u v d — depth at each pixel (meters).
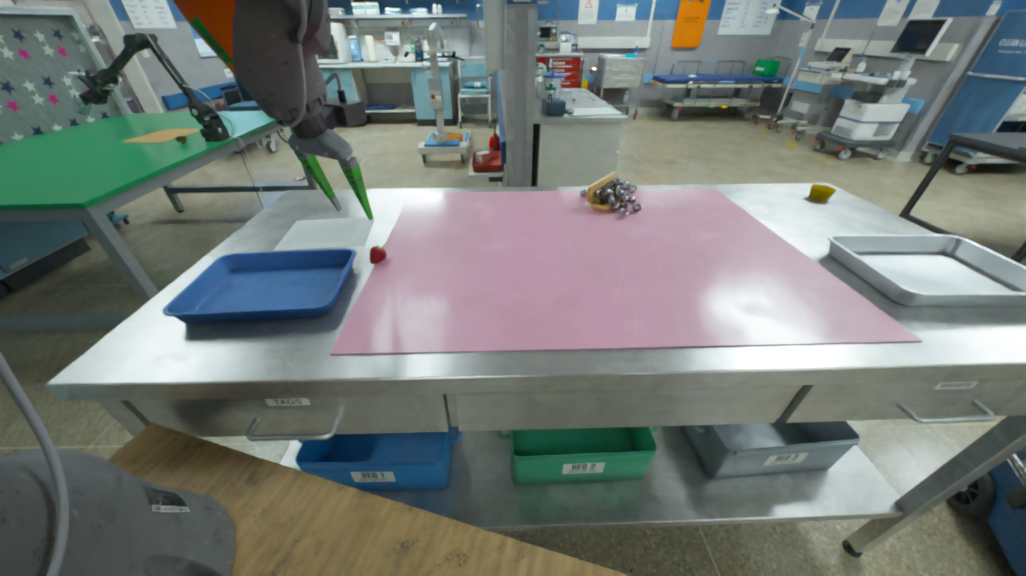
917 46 3.795
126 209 3.269
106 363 0.572
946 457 1.343
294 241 0.898
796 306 0.674
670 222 0.966
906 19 4.179
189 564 0.393
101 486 0.330
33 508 0.269
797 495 0.984
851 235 0.823
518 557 0.440
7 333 1.929
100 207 1.398
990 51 3.568
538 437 1.126
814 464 1.016
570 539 1.140
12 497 0.256
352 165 0.594
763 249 0.847
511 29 1.802
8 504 0.253
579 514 0.951
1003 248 2.608
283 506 0.489
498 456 1.081
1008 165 4.176
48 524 0.278
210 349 0.596
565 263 0.801
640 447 1.046
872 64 4.577
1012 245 2.643
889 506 0.958
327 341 0.610
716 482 1.015
